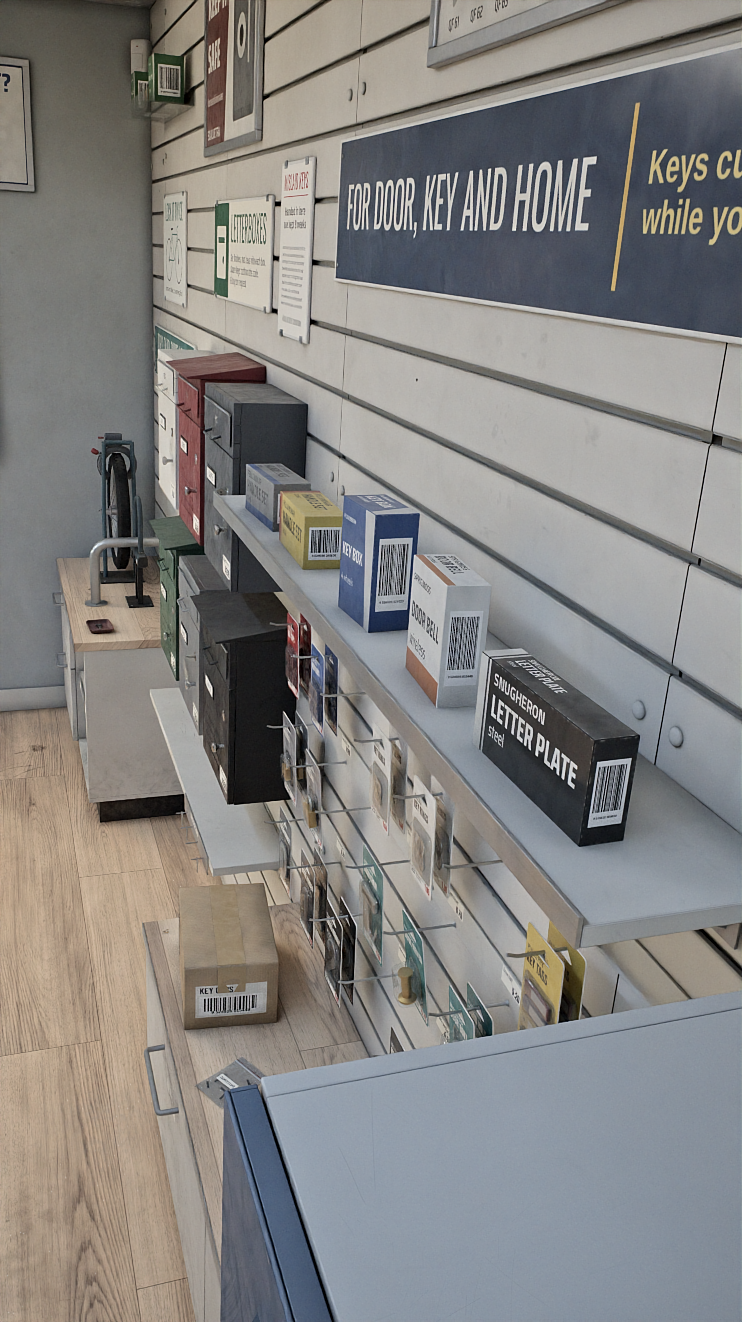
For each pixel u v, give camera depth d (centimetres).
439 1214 45.2
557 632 112.9
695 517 89.2
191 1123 168.7
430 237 137.1
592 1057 54.7
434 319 139.6
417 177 140.1
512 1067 53.7
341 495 181.4
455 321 133.2
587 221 101.0
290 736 199.5
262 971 187.1
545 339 111.8
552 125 106.2
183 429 249.1
